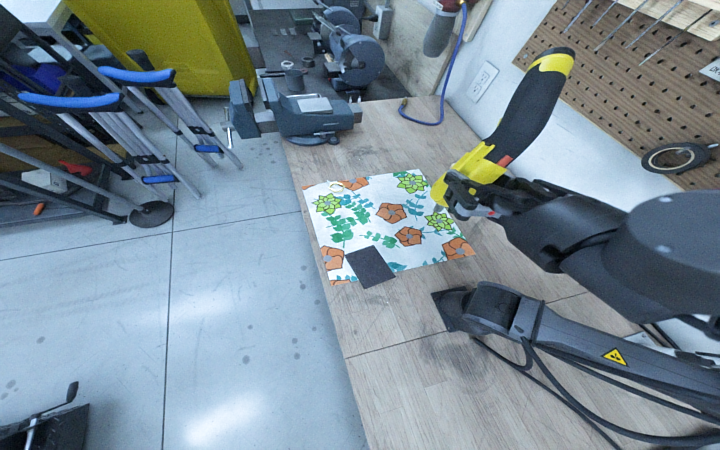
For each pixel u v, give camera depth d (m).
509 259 0.517
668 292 0.101
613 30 0.355
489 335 0.433
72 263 1.297
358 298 0.457
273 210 1.545
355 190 0.596
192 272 1.304
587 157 0.482
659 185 0.396
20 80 1.052
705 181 0.335
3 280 1.233
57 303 1.188
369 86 1.026
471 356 0.414
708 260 0.083
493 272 0.499
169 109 2.037
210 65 1.705
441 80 0.827
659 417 0.381
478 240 0.539
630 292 0.129
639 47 0.357
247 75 2.079
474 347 0.422
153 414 0.984
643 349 0.264
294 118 0.597
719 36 0.288
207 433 0.961
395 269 0.490
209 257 1.355
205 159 1.591
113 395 1.010
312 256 1.390
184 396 1.020
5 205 1.256
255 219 1.503
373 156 0.665
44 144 1.597
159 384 1.037
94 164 1.435
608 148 0.445
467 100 0.741
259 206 1.556
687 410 0.220
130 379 1.041
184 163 1.721
